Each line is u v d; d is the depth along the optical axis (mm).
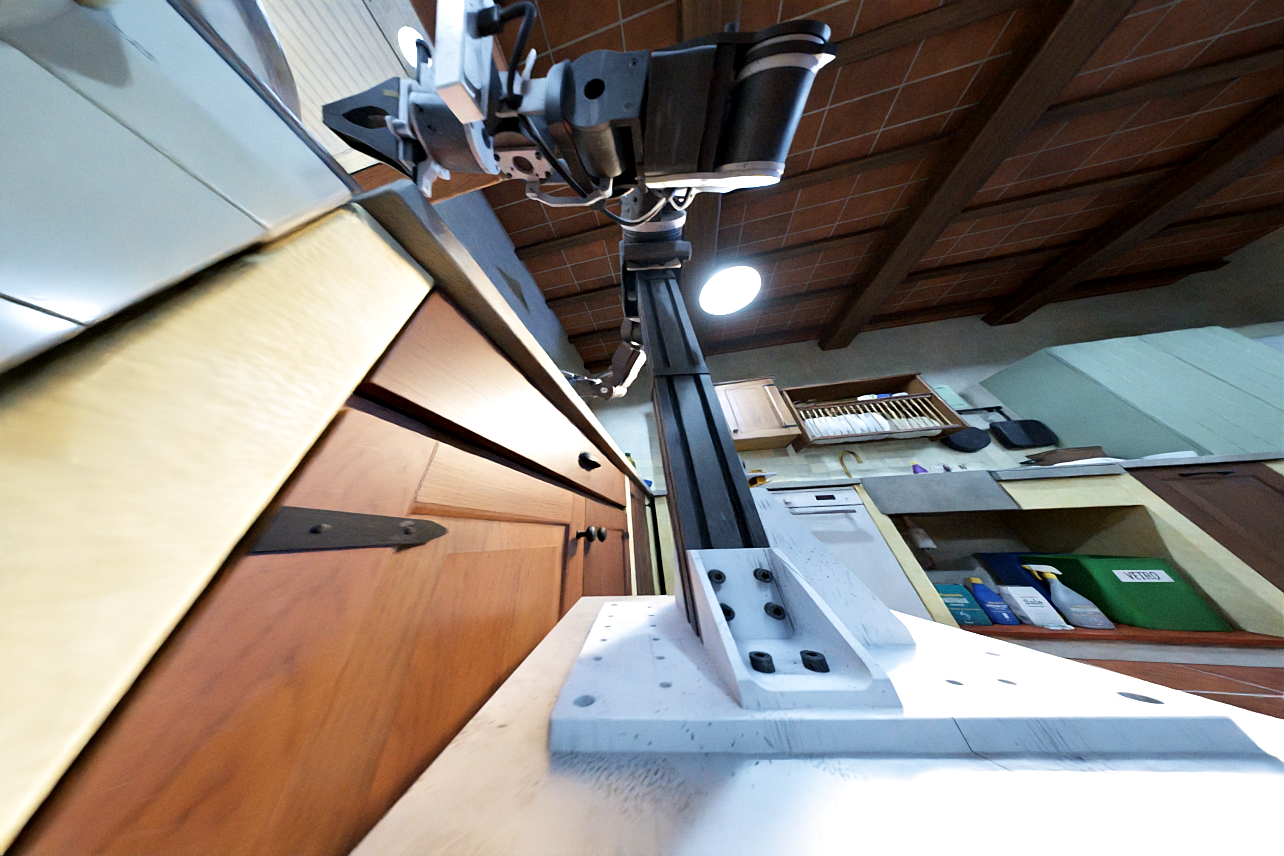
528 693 129
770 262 1922
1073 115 1235
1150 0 999
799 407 1987
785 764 85
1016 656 135
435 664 182
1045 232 1776
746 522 199
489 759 90
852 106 1228
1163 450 1353
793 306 2300
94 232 87
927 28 1011
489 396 290
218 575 108
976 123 1205
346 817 129
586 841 65
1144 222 1569
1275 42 1094
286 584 121
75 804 75
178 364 104
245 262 129
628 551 808
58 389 83
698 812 71
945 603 1108
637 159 240
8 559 73
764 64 184
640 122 209
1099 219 1709
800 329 2523
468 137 240
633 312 542
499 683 233
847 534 1246
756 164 219
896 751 89
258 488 119
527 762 89
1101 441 1542
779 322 2469
